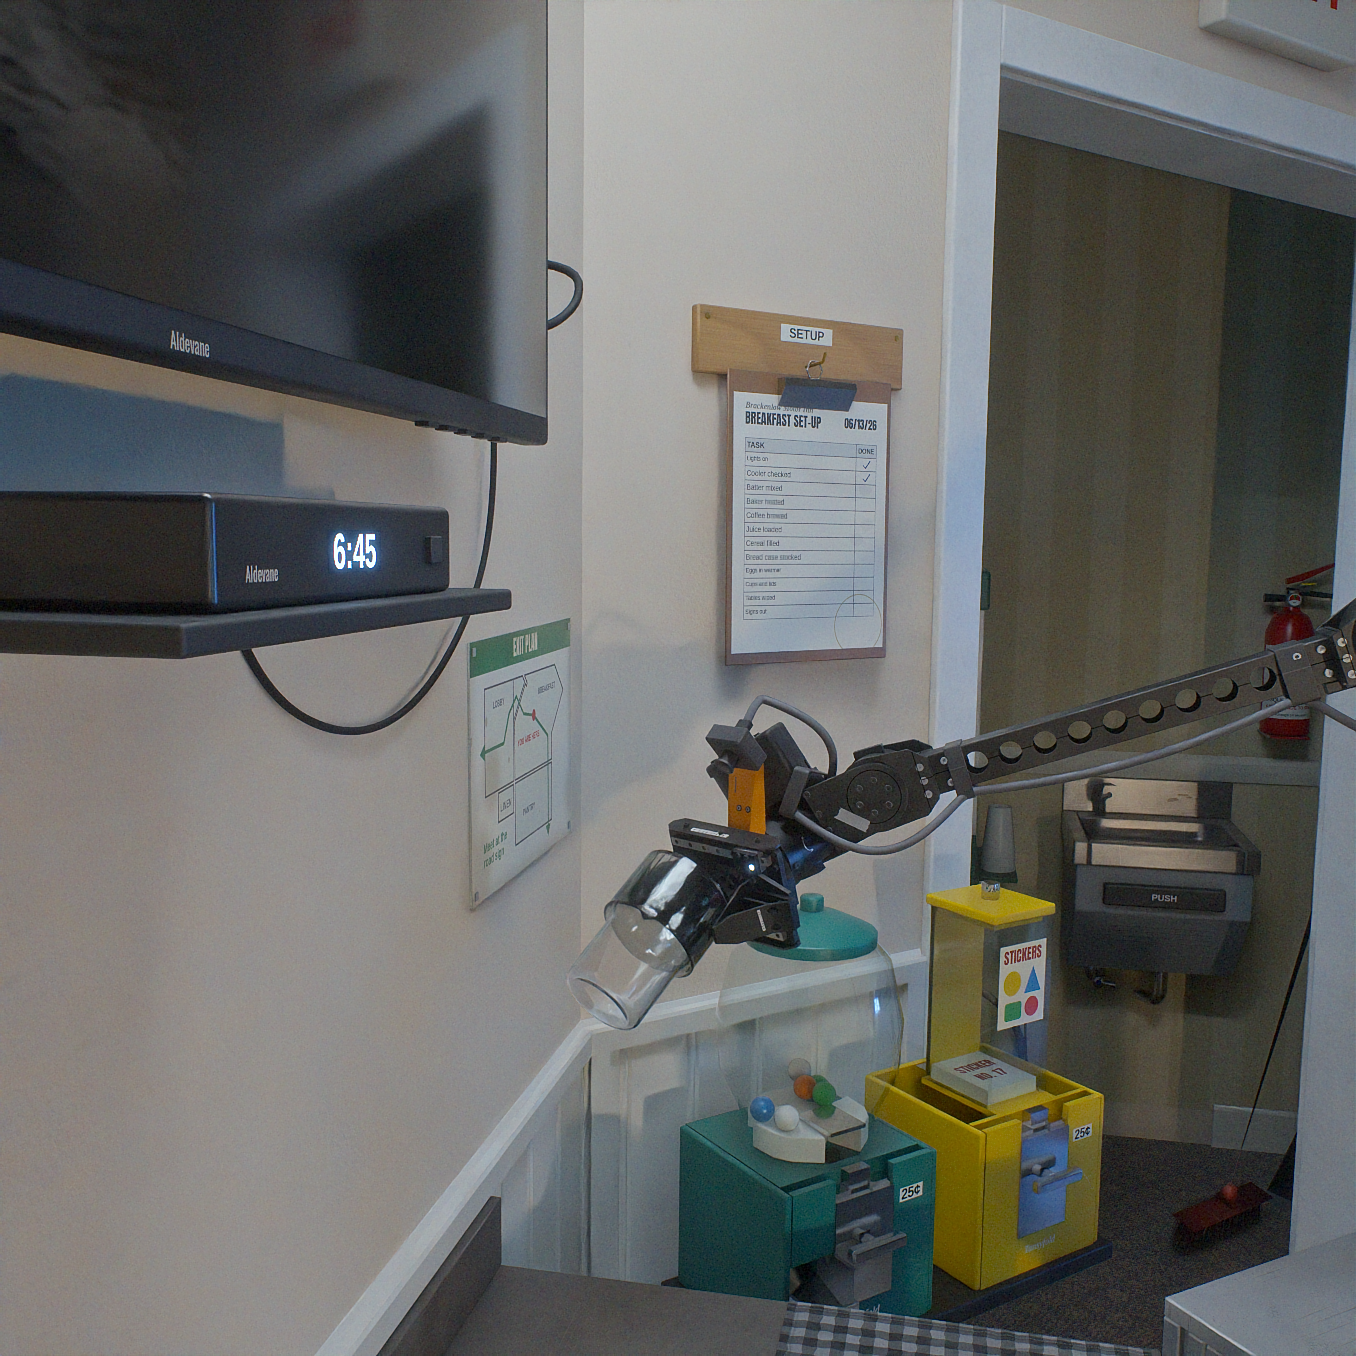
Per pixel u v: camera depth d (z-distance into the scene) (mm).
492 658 1105
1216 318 3161
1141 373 3208
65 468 576
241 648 402
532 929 1247
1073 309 3225
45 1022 576
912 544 1612
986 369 1628
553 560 1271
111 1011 621
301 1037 806
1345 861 2398
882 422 1530
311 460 793
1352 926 2393
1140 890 2978
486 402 832
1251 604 3213
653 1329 1034
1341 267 3094
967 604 1650
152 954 652
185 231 507
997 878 2995
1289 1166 3169
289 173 582
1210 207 3138
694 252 1403
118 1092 629
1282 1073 3315
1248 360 3156
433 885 1004
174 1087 674
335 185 624
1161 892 2969
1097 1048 3403
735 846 1028
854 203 1512
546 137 930
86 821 599
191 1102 690
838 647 1524
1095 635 3295
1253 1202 2891
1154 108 1748
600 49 1321
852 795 1047
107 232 461
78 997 597
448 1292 1003
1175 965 3125
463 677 1050
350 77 635
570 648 1326
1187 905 2960
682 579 1436
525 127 884
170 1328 678
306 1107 815
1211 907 2950
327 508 485
